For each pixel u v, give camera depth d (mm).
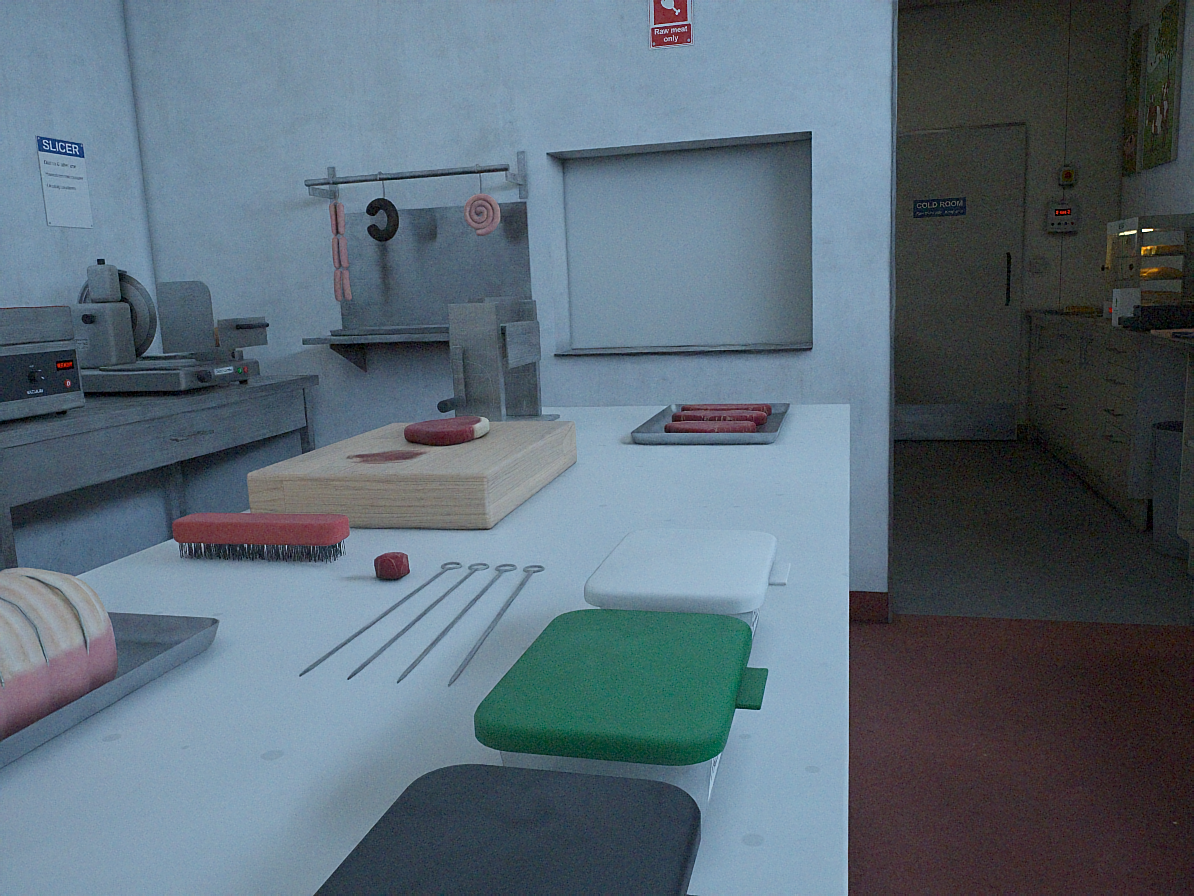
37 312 2506
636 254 3518
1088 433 4996
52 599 657
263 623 848
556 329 3452
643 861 349
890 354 3150
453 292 3502
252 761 594
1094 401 4875
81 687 659
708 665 525
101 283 3182
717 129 3173
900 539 4342
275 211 3630
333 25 3448
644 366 3372
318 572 999
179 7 3588
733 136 3164
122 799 554
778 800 523
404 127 3445
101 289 3186
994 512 4755
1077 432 5238
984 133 6416
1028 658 2953
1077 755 2354
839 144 3086
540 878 341
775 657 722
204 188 3690
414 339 3262
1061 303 6542
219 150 3646
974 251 6555
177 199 3728
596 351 3454
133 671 695
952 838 2031
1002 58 6381
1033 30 6308
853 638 3178
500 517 1178
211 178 3675
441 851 360
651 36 3173
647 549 761
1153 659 2906
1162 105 5408
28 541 3230
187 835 514
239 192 3655
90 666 672
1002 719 2559
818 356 3215
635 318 3559
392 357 3611
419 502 1156
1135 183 6026
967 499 5051
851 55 3032
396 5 3377
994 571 3822
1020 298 6533
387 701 673
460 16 3326
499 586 925
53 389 2555
